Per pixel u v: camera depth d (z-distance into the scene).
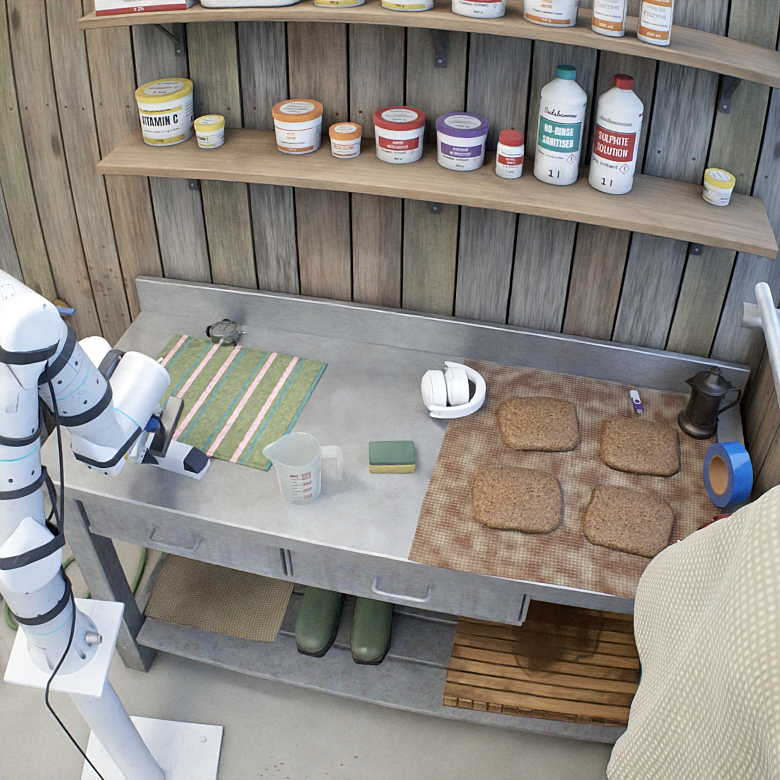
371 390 1.874
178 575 2.273
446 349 1.963
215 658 2.080
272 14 1.316
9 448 1.061
